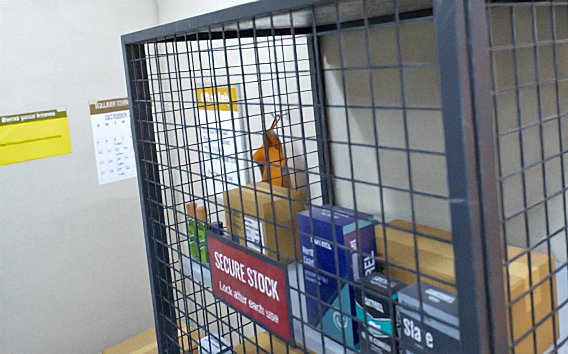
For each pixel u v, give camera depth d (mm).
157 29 1093
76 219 2366
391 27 1417
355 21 1473
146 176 1286
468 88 532
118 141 2489
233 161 2161
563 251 1112
